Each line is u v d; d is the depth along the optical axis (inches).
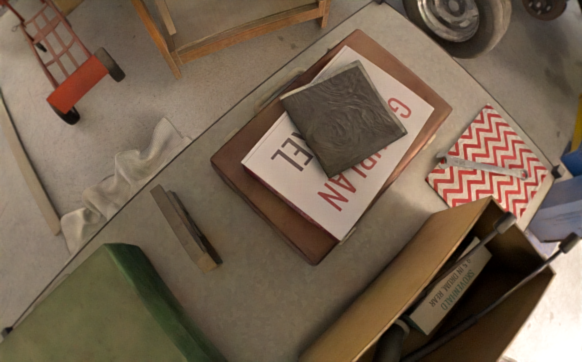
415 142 22.05
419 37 27.90
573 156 48.46
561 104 70.57
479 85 26.87
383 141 19.76
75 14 75.98
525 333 57.72
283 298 22.83
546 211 53.82
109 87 70.14
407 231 23.92
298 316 22.54
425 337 21.95
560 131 68.71
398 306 15.39
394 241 23.76
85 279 17.70
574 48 75.56
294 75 25.37
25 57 73.09
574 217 47.46
